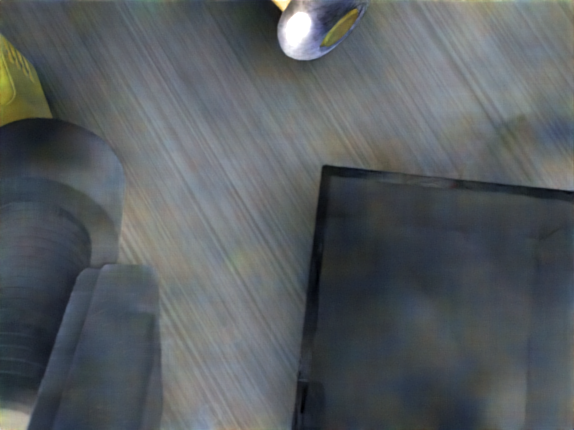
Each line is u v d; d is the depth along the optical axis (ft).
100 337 0.368
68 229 0.485
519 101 0.983
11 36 1.019
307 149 0.985
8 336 0.407
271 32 1.006
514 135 0.977
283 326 0.958
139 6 1.018
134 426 0.325
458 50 0.994
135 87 1.004
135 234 0.979
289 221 0.974
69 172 0.495
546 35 0.992
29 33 1.018
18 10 1.023
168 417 0.949
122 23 1.015
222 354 0.956
